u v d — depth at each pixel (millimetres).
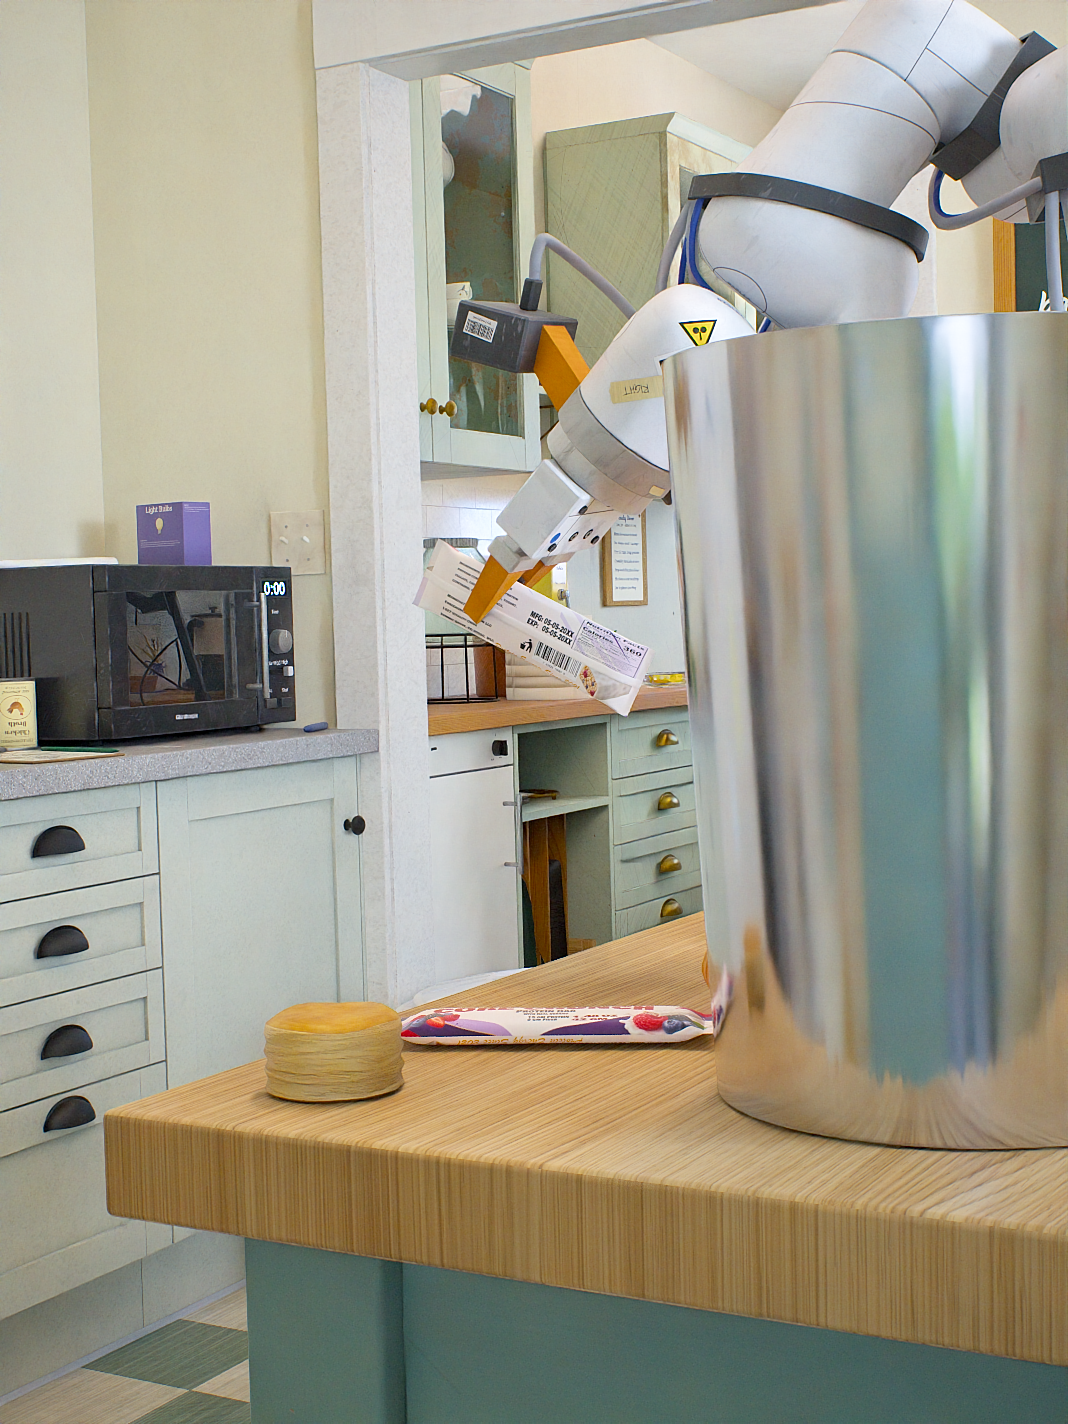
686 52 6009
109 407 3819
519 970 3144
